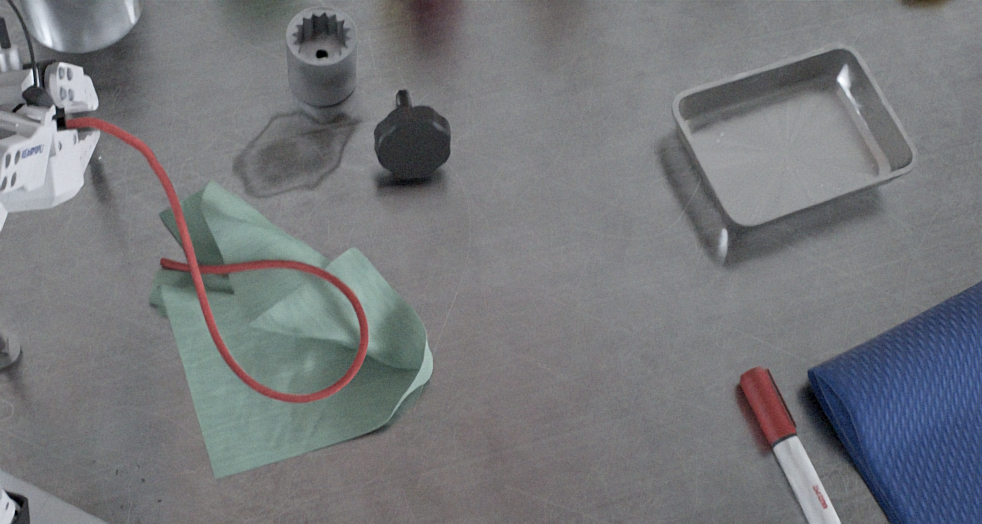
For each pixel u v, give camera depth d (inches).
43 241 35.72
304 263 34.65
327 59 36.41
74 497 32.92
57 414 33.77
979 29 40.86
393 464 33.87
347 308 34.68
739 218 36.09
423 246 36.43
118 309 35.07
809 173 38.18
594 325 35.82
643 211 37.33
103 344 34.64
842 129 38.88
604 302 36.11
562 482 33.98
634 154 38.07
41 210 36.09
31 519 31.81
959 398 35.10
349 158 37.39
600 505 33.79
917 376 34.68
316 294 34.59
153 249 35.85
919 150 38.83
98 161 36.75
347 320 34.51
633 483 34.09
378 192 37.01
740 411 35.09
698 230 37.21
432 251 36.39
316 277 34.78
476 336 35.46
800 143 38.57
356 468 33.76
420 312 35.63
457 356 35.19
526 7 39.90
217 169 36.97
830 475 34.51
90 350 34.54
